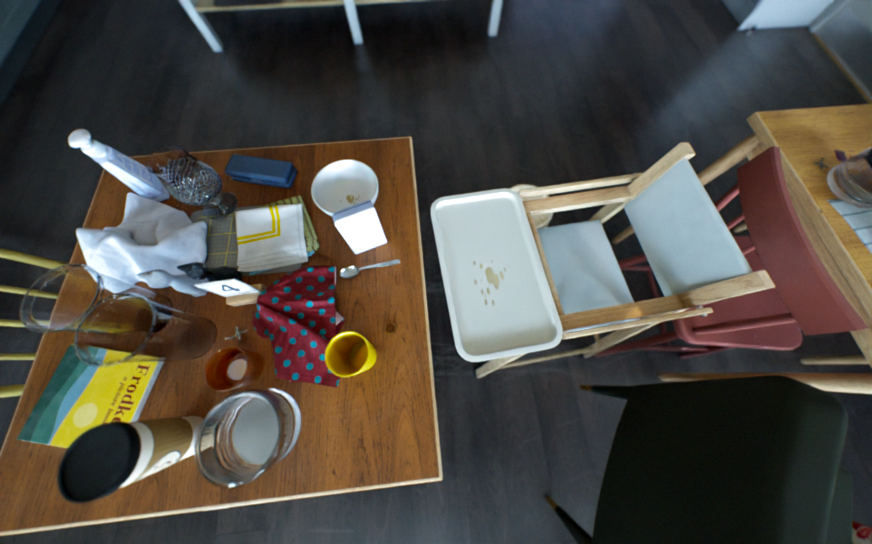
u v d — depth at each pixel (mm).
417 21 2043
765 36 2026
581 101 1791
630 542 597
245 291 542
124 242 530
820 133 744
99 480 350
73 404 498
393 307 575
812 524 371
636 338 1290
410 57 1913
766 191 576
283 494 466
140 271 572
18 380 1204
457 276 609
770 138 743
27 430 483
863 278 608
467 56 1922
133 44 1930
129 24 2000
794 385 438
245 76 1836
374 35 1987
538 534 1043
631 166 1621
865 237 639
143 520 1046
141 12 2047
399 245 622
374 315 569
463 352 544
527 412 1182
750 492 412
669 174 606
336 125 1703
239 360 511
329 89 1804
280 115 1725
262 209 615
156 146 1635
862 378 641
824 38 1987
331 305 557
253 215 615
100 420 490
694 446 540
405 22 2038
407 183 678
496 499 1078
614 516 674
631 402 820
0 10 1725
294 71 1856
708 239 547
